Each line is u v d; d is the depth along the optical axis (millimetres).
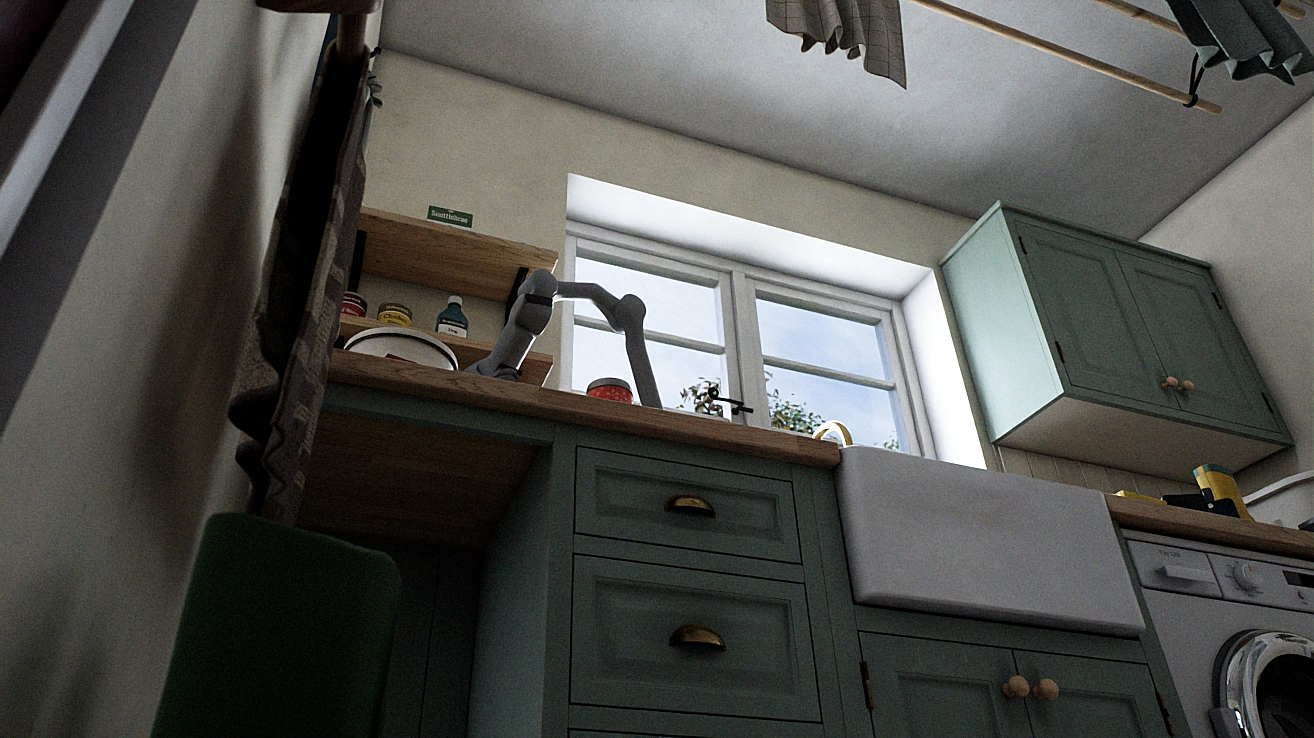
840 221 2887
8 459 393
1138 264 2820
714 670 1240
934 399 2790
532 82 2662
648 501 1350
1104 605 1506
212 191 707
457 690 1640
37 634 479
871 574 1377
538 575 1281
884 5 1892
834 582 1387
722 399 2494
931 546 1439
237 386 736
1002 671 1410
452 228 2006
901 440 2775
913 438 2754
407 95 2490
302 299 945
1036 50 2579
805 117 2781
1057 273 2630
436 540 1755
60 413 449
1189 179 3015
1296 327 2646
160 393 659
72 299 435
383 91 2464
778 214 2792
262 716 471
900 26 1857
